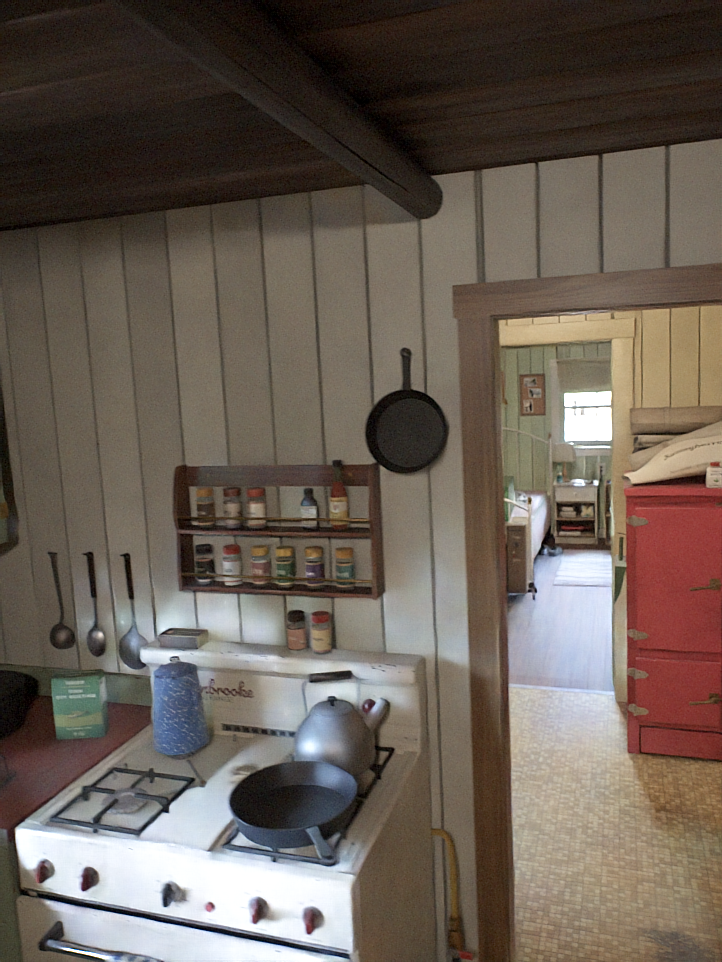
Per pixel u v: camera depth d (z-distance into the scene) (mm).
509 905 2001
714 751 3529
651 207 1664
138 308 2080
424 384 1873
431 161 1680
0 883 1666
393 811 1667
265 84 954
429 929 1967
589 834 3040
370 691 1925
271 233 1936
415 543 1933
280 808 1619
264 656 1972
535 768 3559
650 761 3572
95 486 2201
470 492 1857
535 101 1331
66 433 2206
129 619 2230
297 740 1781
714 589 3412
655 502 3464
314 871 1453
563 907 2638
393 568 1960
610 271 1707
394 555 1954
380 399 1863
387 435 1892
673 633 3494
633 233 1682
